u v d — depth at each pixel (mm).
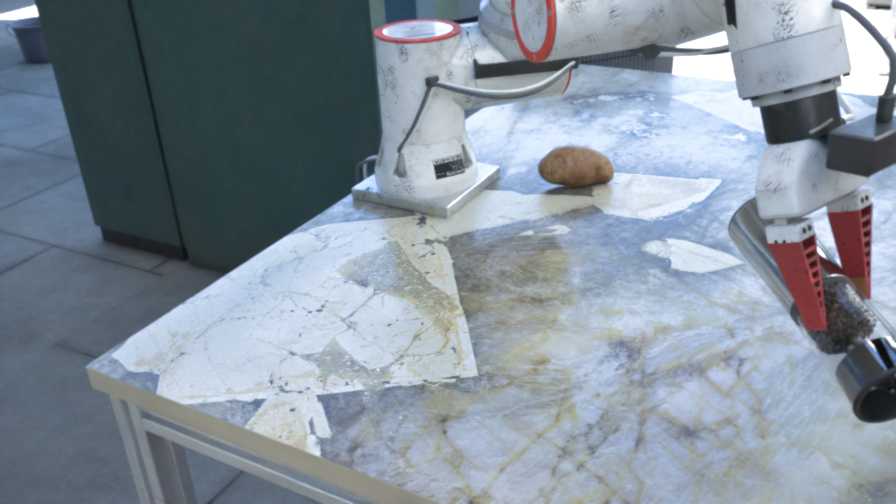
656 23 676
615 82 1647
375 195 1196
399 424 777
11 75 4932
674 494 685
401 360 865
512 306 947
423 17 1768
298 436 769
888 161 559
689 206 1150
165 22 2364
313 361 871
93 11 2481
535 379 827
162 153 2622
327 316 946
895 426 745
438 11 2316
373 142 2200
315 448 754
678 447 733
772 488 686
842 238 673
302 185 2388
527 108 1535
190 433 865
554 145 1370
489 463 727
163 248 2832
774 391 795
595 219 1128
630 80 1654
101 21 2484
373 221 1153
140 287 2669
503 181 1252
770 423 755
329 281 1015
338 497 776
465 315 935
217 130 2453
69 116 2747
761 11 595
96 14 2481
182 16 2324
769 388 799
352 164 2267
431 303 960
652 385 811
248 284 1017
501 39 1121
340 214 1177
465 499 691
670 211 1139
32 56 5105
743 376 817
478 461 729
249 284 1017
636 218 1125
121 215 2846
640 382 816
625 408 783
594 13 652
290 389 831
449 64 1117
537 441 748
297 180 2389
